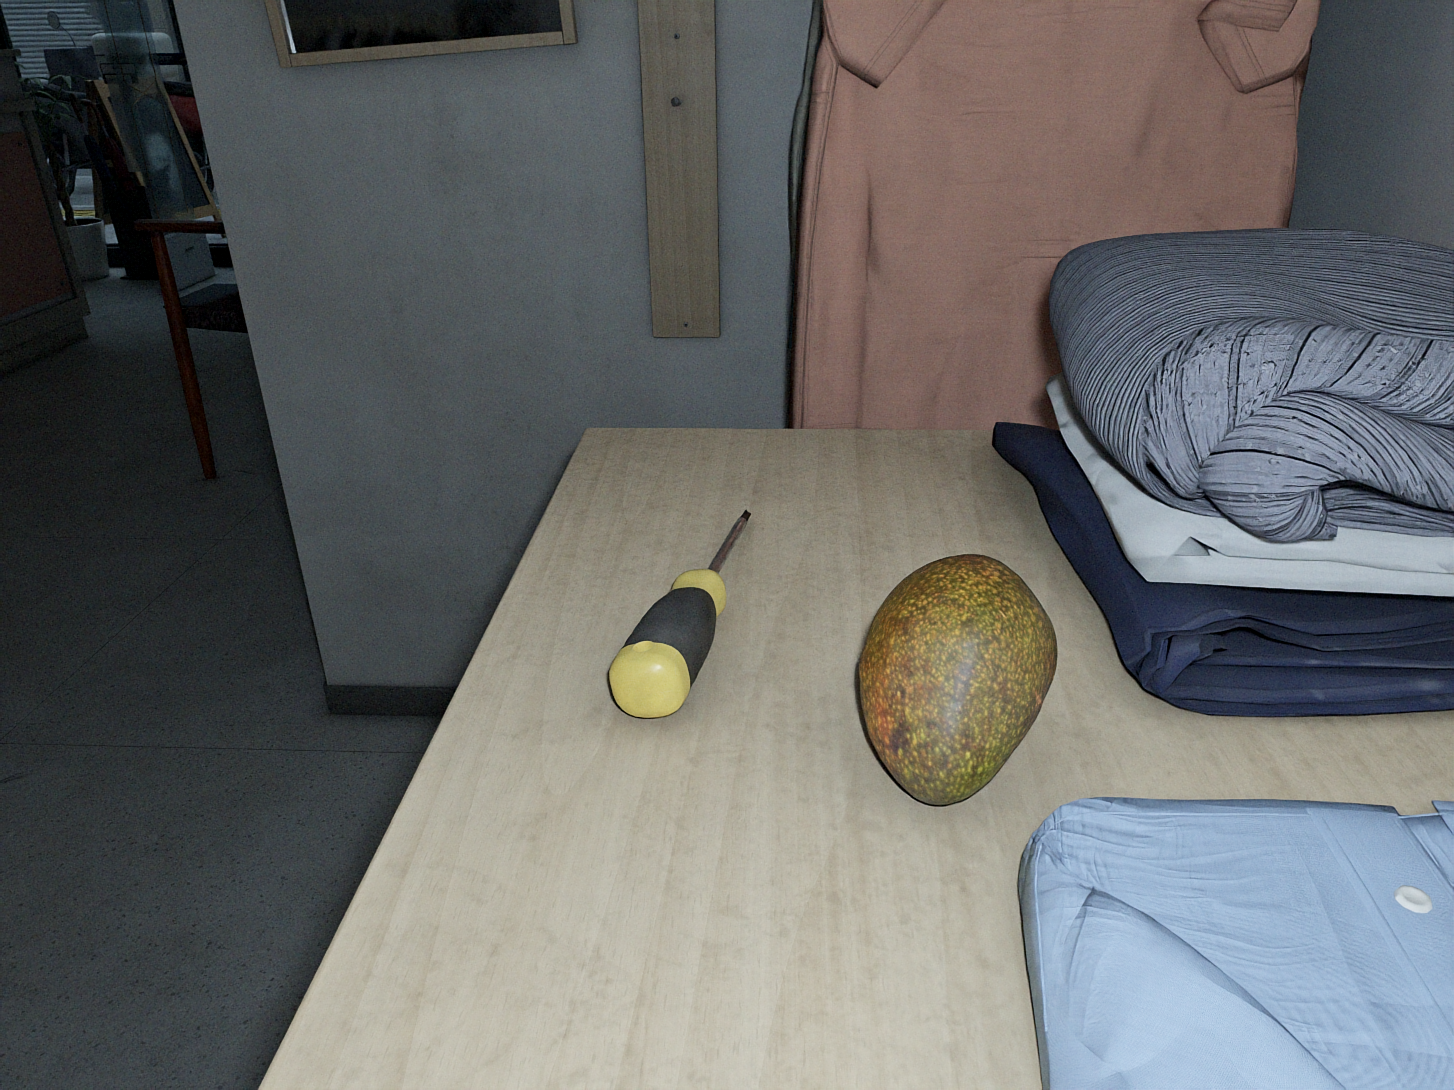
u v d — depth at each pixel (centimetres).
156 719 185.9
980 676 36.1
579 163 142.2
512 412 159.2
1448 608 45.6
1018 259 99.2
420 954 32.4
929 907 33.8
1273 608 45.3
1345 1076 27.7
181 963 137.0
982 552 56.4
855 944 32.5
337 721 184.6
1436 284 51.5
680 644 42.8
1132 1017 25.4
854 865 35.6
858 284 101.6
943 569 38.8
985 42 91.1
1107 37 89.8
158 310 461.0
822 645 48.2
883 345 102.9
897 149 94.8
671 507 62.2
